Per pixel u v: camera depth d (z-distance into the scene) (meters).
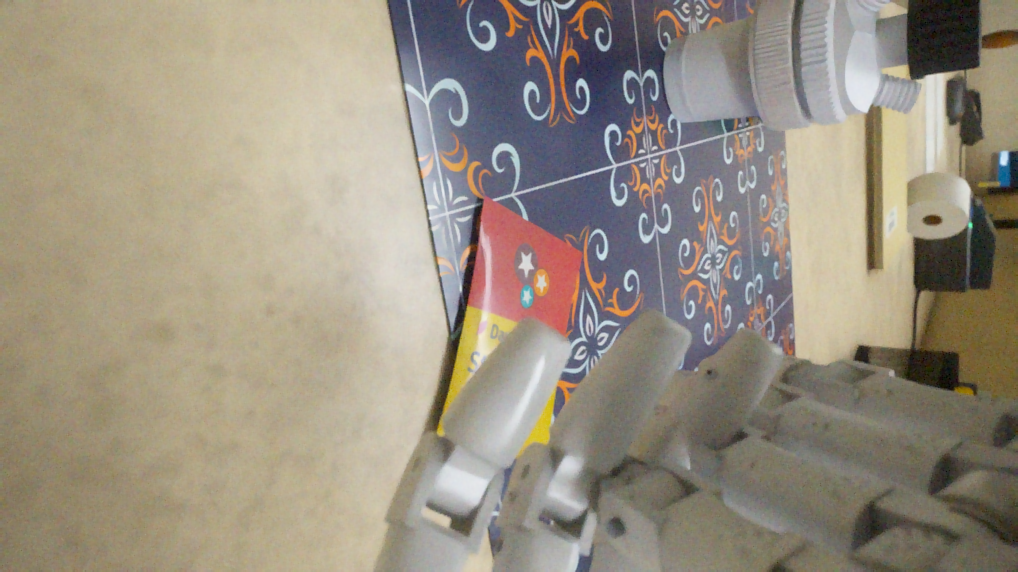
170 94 0.122
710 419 0.112
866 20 0.239
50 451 0.108
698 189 0.330
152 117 0.120
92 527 0.113
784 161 0.456
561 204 0.229
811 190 0.526
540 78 0.216
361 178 0.159
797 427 0.116
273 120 0.140
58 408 0.109
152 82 0.119
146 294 0.120
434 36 0.176
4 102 0.101
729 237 0.369
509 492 0.114
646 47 0.278
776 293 0.450
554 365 0.098
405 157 0.171
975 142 2.411
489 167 0.197
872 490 0.089
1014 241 1.970
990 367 1.192
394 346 0.170
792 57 0.250
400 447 0.173
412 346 0.175
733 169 0.371
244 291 0.136
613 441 0.107
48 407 0.108
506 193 0.204
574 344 0.239
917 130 1.159
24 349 0.105
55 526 0.109
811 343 0.543
